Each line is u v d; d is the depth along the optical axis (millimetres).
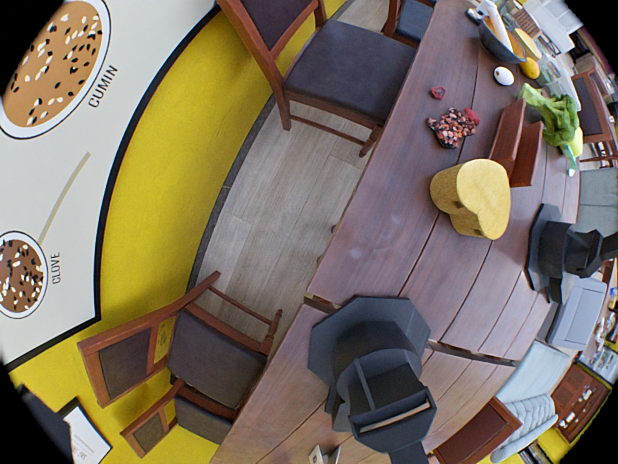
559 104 161
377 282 301
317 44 547
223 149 802
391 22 567
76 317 264
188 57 352
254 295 1099
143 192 472
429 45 262
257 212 1062
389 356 224
